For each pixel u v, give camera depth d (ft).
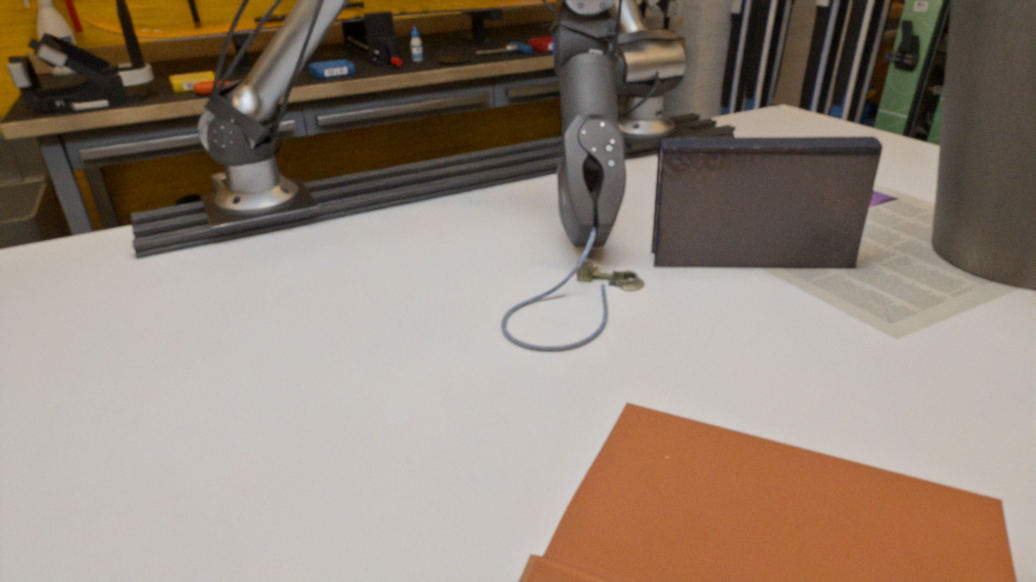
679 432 1.516
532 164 3.377
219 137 2.649
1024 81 2.018
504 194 3.201
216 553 1.428
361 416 1.806
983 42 2.073
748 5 7.042
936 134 5.593
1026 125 2.061
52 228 6.687
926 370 1.903
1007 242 2.237
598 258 2.581
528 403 1.831
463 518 1.489
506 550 1.411
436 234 2.824
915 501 1.320
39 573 1.398
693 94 7.679
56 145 5.393
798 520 1.282
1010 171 2.143
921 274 2.388
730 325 2.140
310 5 2.556
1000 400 1.780
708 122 3.920
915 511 1.298
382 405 1.844
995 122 2.122
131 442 1.744
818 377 1.891
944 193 2.391
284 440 1.732
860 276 2.390
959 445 1.639
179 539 1.464
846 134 3.854
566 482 1.574
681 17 7.553
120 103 5.399
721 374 1.917
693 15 7.379
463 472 1.612
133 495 1.581
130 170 7.462
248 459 1.675
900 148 3.607
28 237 6.106
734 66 7.298
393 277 2.498
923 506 1.309
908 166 3.360
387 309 2.295
